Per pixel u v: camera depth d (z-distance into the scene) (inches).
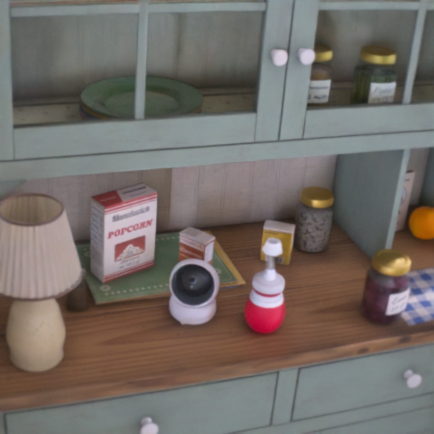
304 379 58.57
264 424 59.41
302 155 57.56
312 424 61.06
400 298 58.50
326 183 73.52
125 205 59.71
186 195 69.51
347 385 60.31
